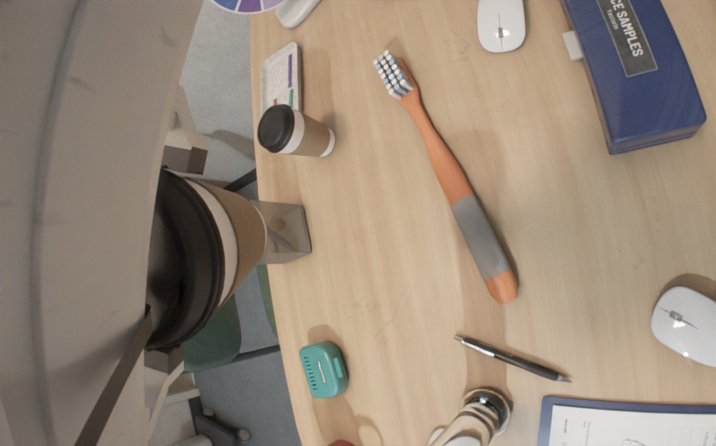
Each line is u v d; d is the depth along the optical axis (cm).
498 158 37.4
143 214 7.1
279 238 47.6
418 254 42.3
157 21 5.8
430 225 41.6
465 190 37.6
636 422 26.9
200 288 10.0
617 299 29.8
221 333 83.4
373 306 45.6
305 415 52.0
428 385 40.5
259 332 175.9
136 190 6.7
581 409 30.2
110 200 5.8
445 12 41.6
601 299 30.7
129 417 7.0
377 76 47.1
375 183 46.3
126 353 6.4
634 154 29.5
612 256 30.4
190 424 202.8
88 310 5.5
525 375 34.3
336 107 51.0
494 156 37.7
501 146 37.3
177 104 8.8
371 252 46.2
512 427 34.4
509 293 34.1
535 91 35.2
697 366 24.7
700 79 25.5
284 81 58.1
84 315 5.3
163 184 10.0
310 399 51.4
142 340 7.5
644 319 28.1
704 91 25.3
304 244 51.3
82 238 5.1
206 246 10.3
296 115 43.0
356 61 49.4
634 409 27.4
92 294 5.6
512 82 36.7
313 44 55.0
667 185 27.6
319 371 46.8
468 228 36.9
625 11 25.0
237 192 192.1
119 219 6.2
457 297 39.3
